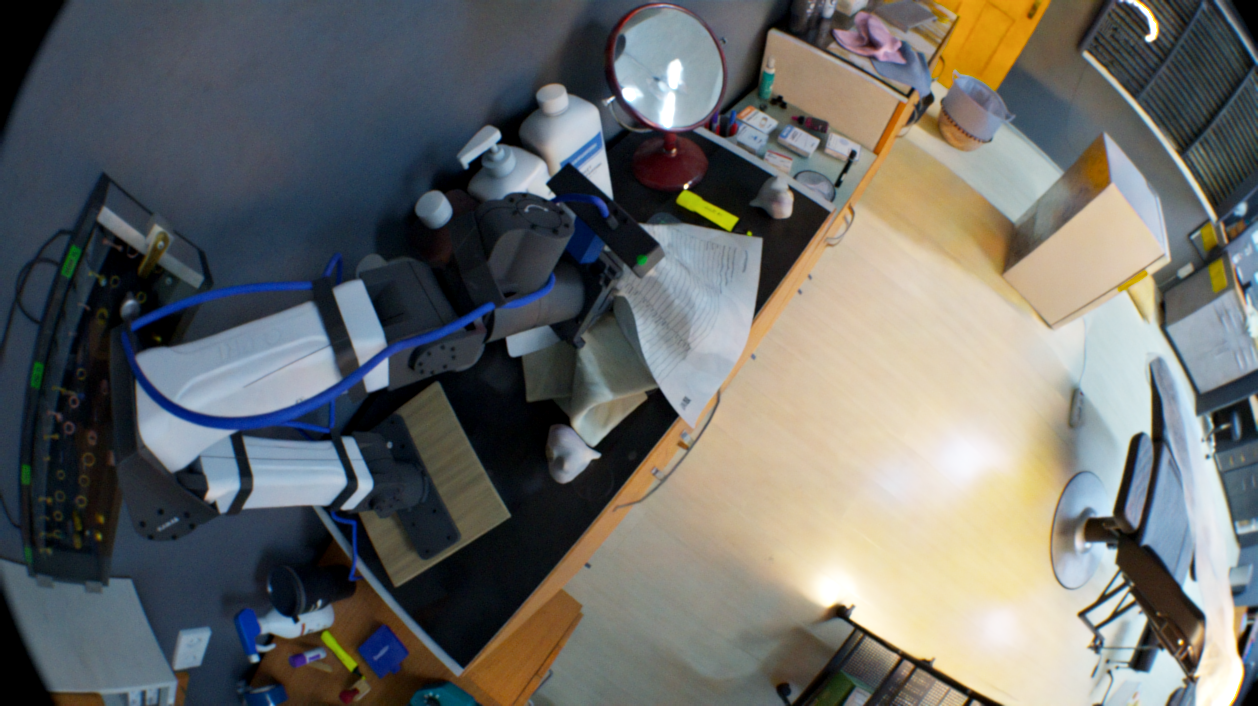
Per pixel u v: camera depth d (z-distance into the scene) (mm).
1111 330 1531
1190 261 1151
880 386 1507
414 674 568
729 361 552
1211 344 1028
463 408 556
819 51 779
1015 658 1103
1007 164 1867
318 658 543
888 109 775
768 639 1258
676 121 506
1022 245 1508
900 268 1652
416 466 505
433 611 473
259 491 241
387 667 558
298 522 557
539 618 1008
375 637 576
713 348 539
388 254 468
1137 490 745
